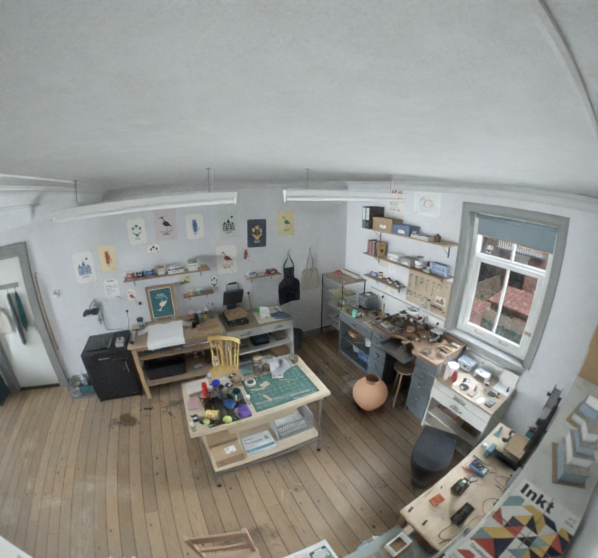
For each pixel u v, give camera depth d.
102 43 0.159
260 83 0.352
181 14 0.155
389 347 3.092
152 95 0.337
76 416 2.510
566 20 0.089
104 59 0.191
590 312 1.538
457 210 2.711
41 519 1.061
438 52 0.224
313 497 2.013
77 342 3.004
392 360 3.410
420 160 1.157
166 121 0.495
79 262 2.811
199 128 0.596
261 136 0.754
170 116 0.465
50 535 0.967
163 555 1.266
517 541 0.275
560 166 0.659
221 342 3.261
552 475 0.415
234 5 0.157
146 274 3.216
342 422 2.944
